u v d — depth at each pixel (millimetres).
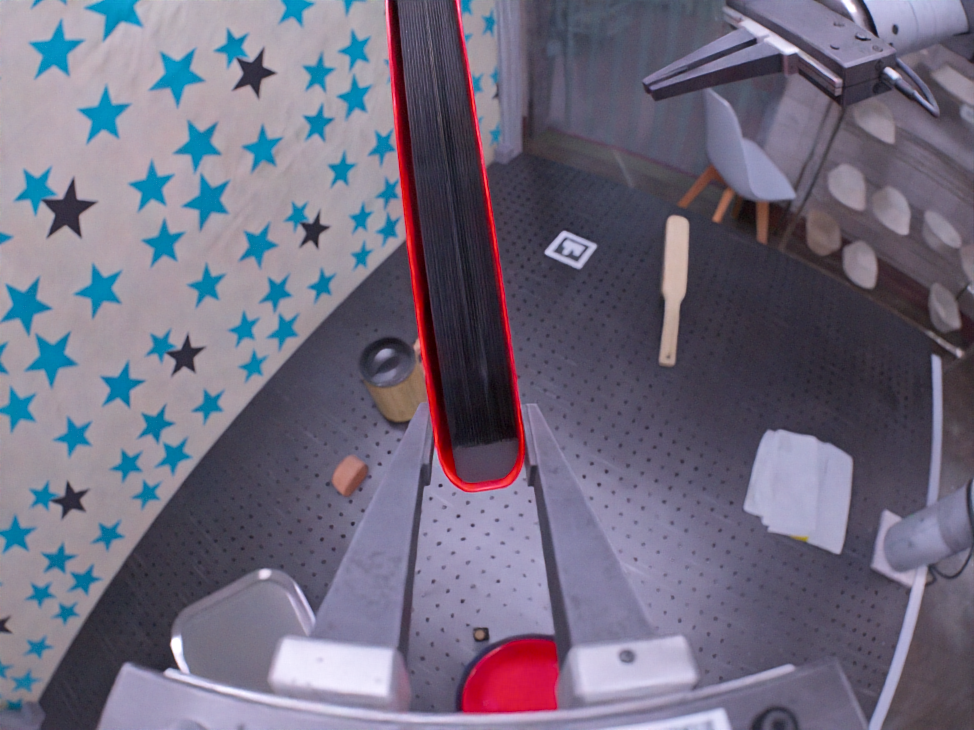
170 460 657
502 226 995
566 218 1001
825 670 55
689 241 951
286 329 797
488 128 1050
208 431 717
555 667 517
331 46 571
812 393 730
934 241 1337
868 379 735
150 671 52
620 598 86
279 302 752
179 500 678
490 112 1022
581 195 1047
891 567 524
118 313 482
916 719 850
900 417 683
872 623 493
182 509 669
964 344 1729
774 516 608
